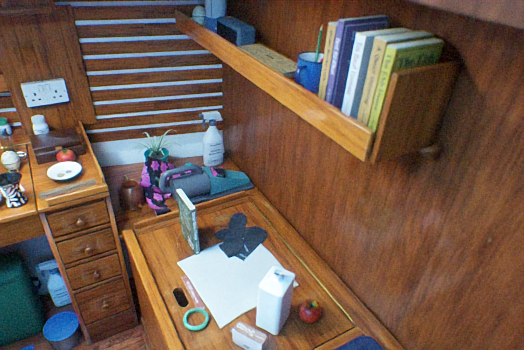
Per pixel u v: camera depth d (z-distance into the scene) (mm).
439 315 938
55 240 1279
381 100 729
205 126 1816
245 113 1592
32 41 1377
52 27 1384
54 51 1427
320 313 1116
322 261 1334
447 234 856
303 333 1105
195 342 1068
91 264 1405
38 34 1375
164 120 1740
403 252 991
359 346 1027
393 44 687
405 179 922
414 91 695
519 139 671
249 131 1602
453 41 730
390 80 706
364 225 1101
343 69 828
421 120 753
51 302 1796
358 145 758
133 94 1633
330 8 998
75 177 1321
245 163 1721
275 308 1022
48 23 1371
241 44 1237
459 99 749
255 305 1170
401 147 770
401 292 1036
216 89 1725
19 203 1180
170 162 1804
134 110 1674
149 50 1549
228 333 1095
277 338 1089
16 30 1337
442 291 910
